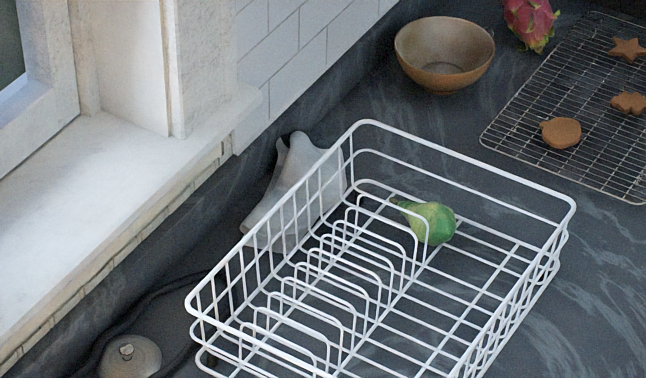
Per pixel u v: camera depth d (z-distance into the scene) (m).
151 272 1.882
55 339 1.740
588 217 2.018
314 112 2.134
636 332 1.860
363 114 2.177
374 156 2.106
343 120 2.165
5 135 1.744
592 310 1.887
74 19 1.767
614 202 2.042
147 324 1.855
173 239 1.900
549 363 1.818
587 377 1.802
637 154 2.094
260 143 2.017
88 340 1.805
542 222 2.009
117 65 1.807
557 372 1.808
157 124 1.832
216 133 1.851
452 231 1.904
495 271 1.908
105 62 1.816
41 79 1.797
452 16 2.368
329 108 2.175
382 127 1.964
